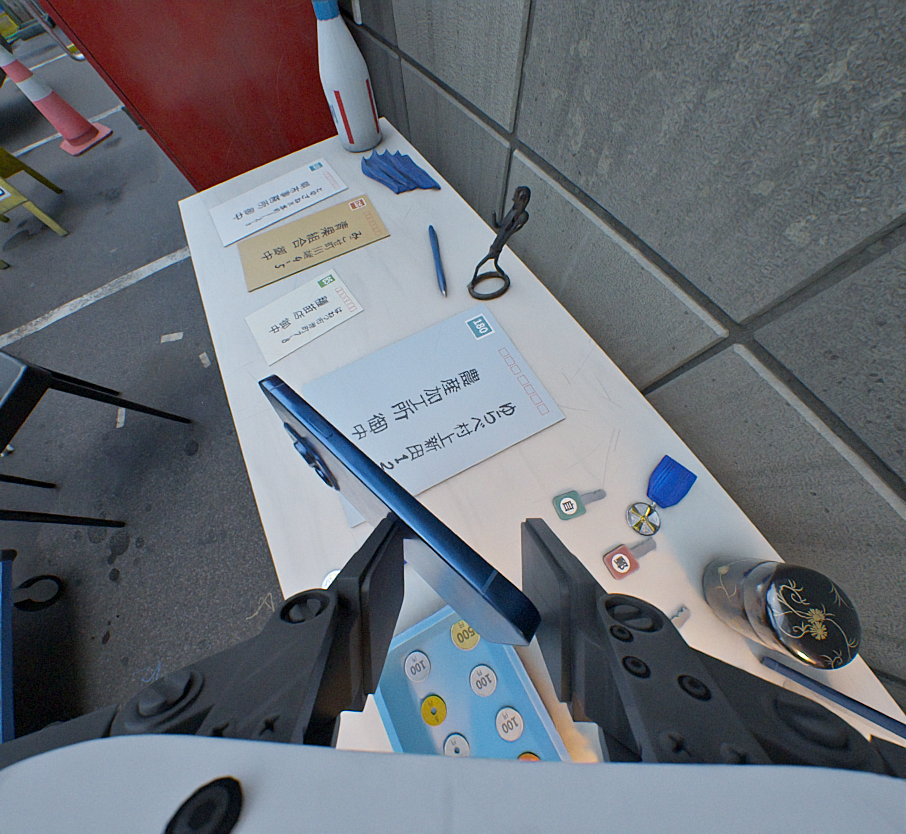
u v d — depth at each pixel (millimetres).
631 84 224
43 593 874
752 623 184
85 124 1976
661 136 225
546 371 313
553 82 281
